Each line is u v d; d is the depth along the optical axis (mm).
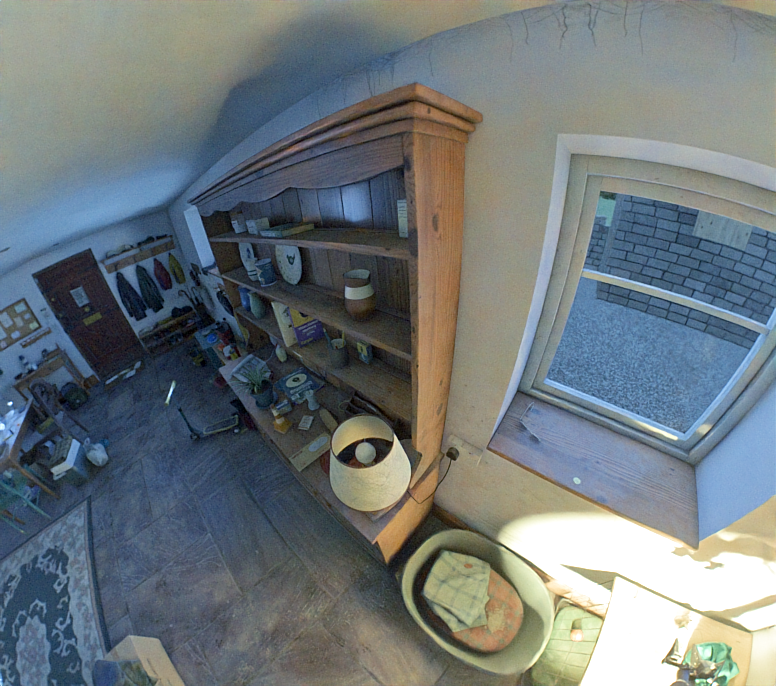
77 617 745
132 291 3212
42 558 976
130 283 3212
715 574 340
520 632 869
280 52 362
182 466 1941
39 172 390
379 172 401
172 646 813
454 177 445
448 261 534
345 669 833
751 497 277
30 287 2055
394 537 1034
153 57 243
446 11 269
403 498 903
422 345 569
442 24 310
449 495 1272
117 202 1343
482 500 1073
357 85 518
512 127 377
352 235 642
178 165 1051
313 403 1313
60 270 2354
